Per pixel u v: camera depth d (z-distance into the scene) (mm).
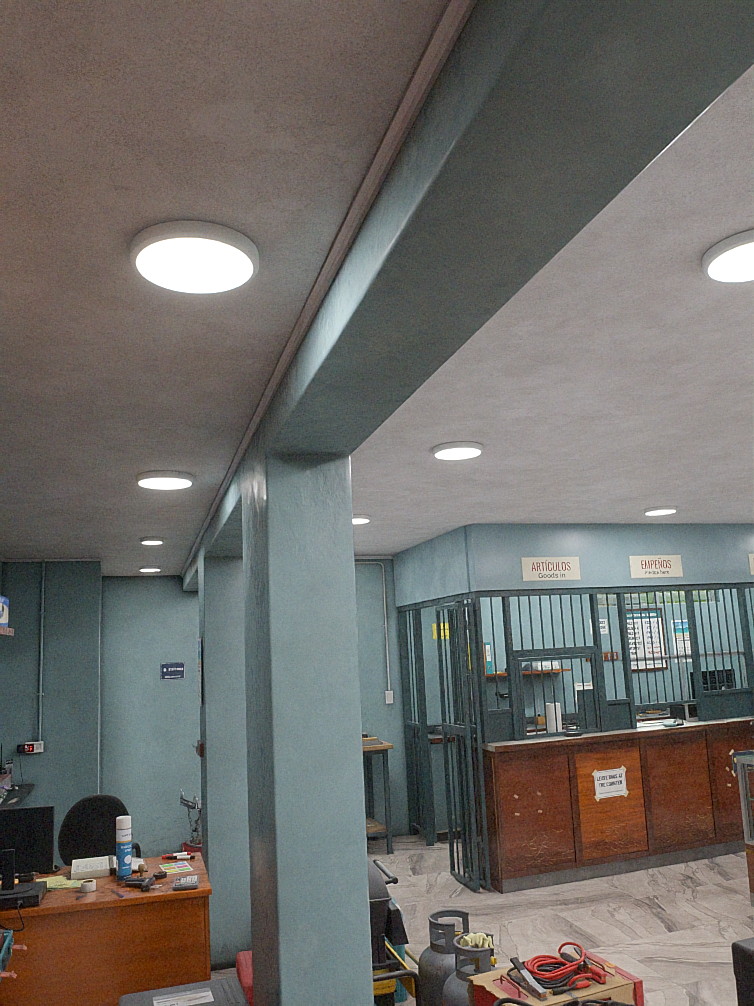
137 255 1338
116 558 5551
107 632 6617
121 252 1378
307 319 1661
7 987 2915
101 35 884
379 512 5115
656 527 6267
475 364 2484
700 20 721
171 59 930
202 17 868
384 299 1299
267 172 1169
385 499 4677
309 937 2055
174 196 1218
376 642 7301
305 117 1050
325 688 2196
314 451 2270
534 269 1217
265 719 2245
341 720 2192
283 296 1588
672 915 4613
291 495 2273
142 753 6516
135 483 3211
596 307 2092
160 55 922
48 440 2525
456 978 3007
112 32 881
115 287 1508
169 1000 2178
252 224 1312
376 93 1010
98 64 929
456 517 5469
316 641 2213
